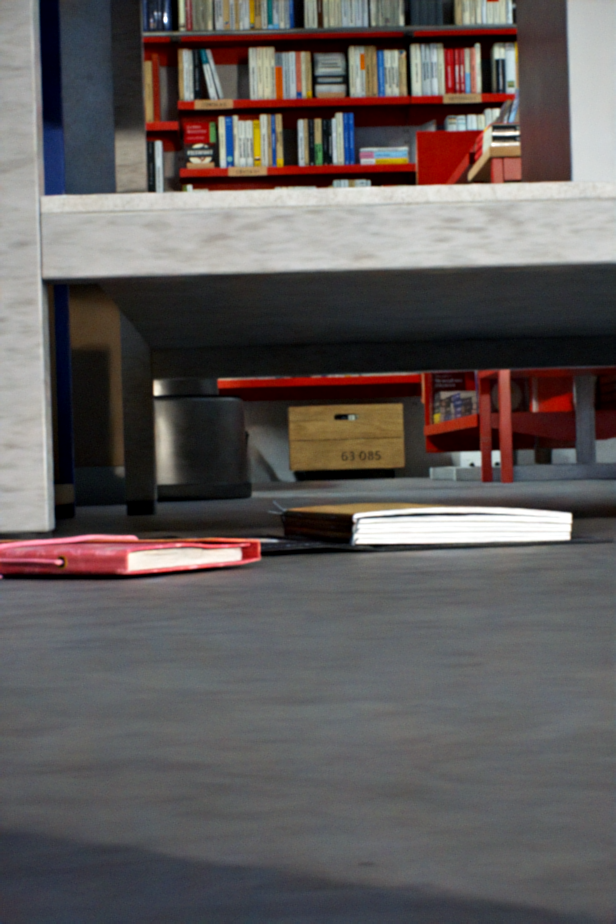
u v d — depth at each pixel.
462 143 7.356
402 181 9.034
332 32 8.691
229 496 3.822
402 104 8.960
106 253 1.247
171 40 8.729
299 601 0.813
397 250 1.252
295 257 1.250
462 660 0.547
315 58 8.843
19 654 0.608
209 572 1.070
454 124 8.802
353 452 8.677
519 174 5.273
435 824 0.299
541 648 0.575
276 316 2.130
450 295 1.934
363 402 9.036
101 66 3.562
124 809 0.321
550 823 0.297
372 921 0.236
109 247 1.247
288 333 2.402
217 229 1.249
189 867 0.272
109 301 3.548
